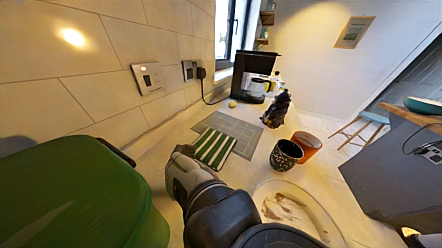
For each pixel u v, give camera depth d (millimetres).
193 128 463
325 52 1885
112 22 196
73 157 108
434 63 1733
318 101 2343
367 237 796
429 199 630
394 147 862
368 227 848
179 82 411
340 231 195
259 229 58
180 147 199
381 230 835
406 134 814
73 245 60
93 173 96
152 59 288
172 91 391
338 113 2299
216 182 112
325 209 241
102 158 110
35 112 149
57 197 79
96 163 105
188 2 339
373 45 1610
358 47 1687
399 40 1482
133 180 95
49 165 99
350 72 1883
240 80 690
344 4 1523
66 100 172
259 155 367
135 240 76
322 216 217
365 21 1519
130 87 258
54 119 166
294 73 2258
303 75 2209
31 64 136
